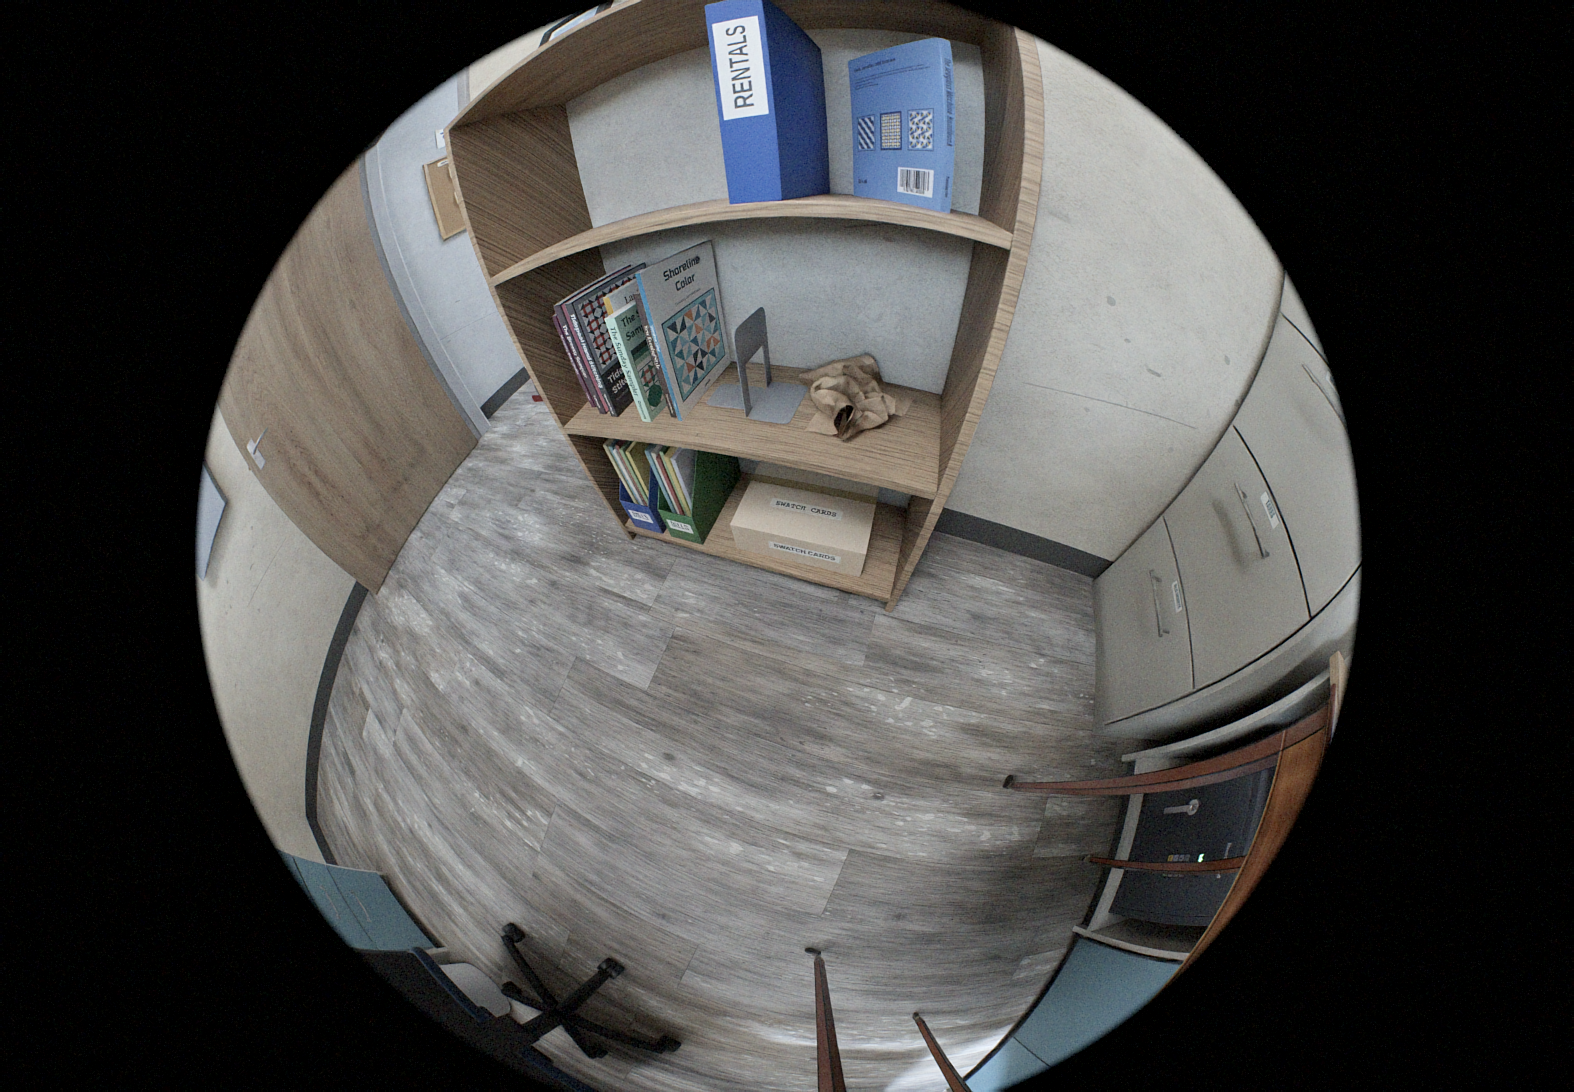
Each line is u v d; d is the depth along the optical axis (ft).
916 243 1.285
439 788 1.957
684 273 1.489
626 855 1.873
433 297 2.880
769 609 2.872
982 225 0.612
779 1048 0.767
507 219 0.960
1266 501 0.581
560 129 0.726
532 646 2.784
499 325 4.486
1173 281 0.621
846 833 1.948
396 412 2.937
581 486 3.787
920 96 0.370
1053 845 1.597
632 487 2.731
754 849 1.922
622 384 2.012
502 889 1.517
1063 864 1.470
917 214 0.664
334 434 1.943
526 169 0.802
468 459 4.518
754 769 2.235
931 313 1.601
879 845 1.874
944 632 2.657
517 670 2.661
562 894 1.614
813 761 2.243
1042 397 1.728
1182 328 0.787
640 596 3.000
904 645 2.635
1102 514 2.163
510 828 1.880
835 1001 1.116
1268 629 0.504
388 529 3.310
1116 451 1.704
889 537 2.880
